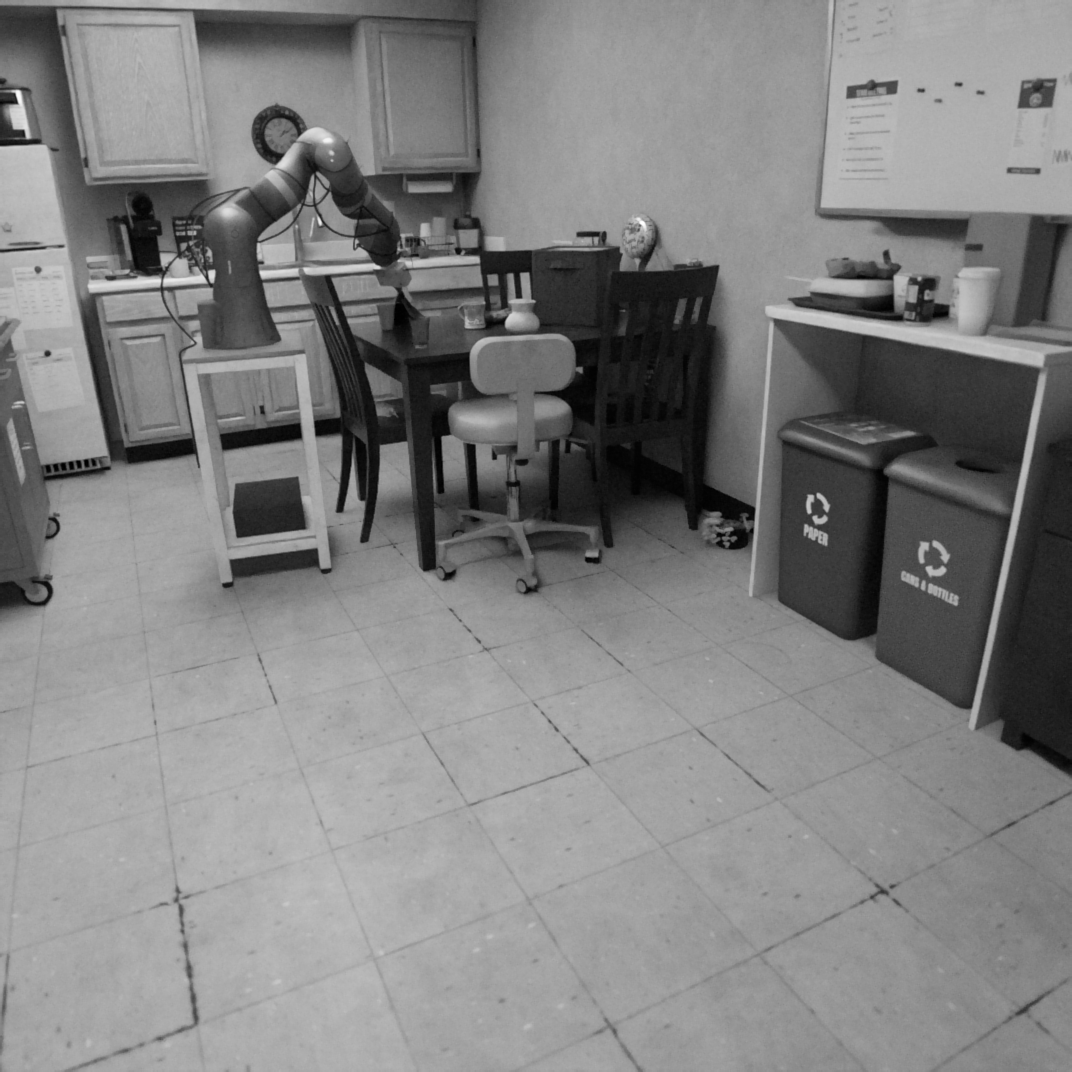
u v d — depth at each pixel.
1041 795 1.811
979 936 1.469
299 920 1.552
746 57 2.800
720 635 2.522
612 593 2.802
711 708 2.169
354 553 3.166
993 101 2.040
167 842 1.749
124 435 4.219
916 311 1.998
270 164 4.646
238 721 2.160
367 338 3.096
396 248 3.174
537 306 3.243
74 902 1.593
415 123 4.609
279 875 1.659
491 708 2.195
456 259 4.662
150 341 4.113
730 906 1.561
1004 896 1.552
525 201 4.456
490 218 4.891
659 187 3.383
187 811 1.839
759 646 2.455
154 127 4.065
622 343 3.050
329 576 2.979
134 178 4.118
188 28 3.984
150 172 4.123
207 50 4.322
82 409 4.012
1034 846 1.669
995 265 2.002
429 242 5.169
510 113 4.418
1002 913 1.515
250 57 4.422
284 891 1.620
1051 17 1.865
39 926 1.536
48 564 3.135
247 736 2.099
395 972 1.442
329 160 2.696
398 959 1.468
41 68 4.027
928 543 2.105
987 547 1.949
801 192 2.704
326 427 4.744
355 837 1.758
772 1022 1.332
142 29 3.906
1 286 3.692
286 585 2.918
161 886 1.633
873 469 2.236
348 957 1.473
